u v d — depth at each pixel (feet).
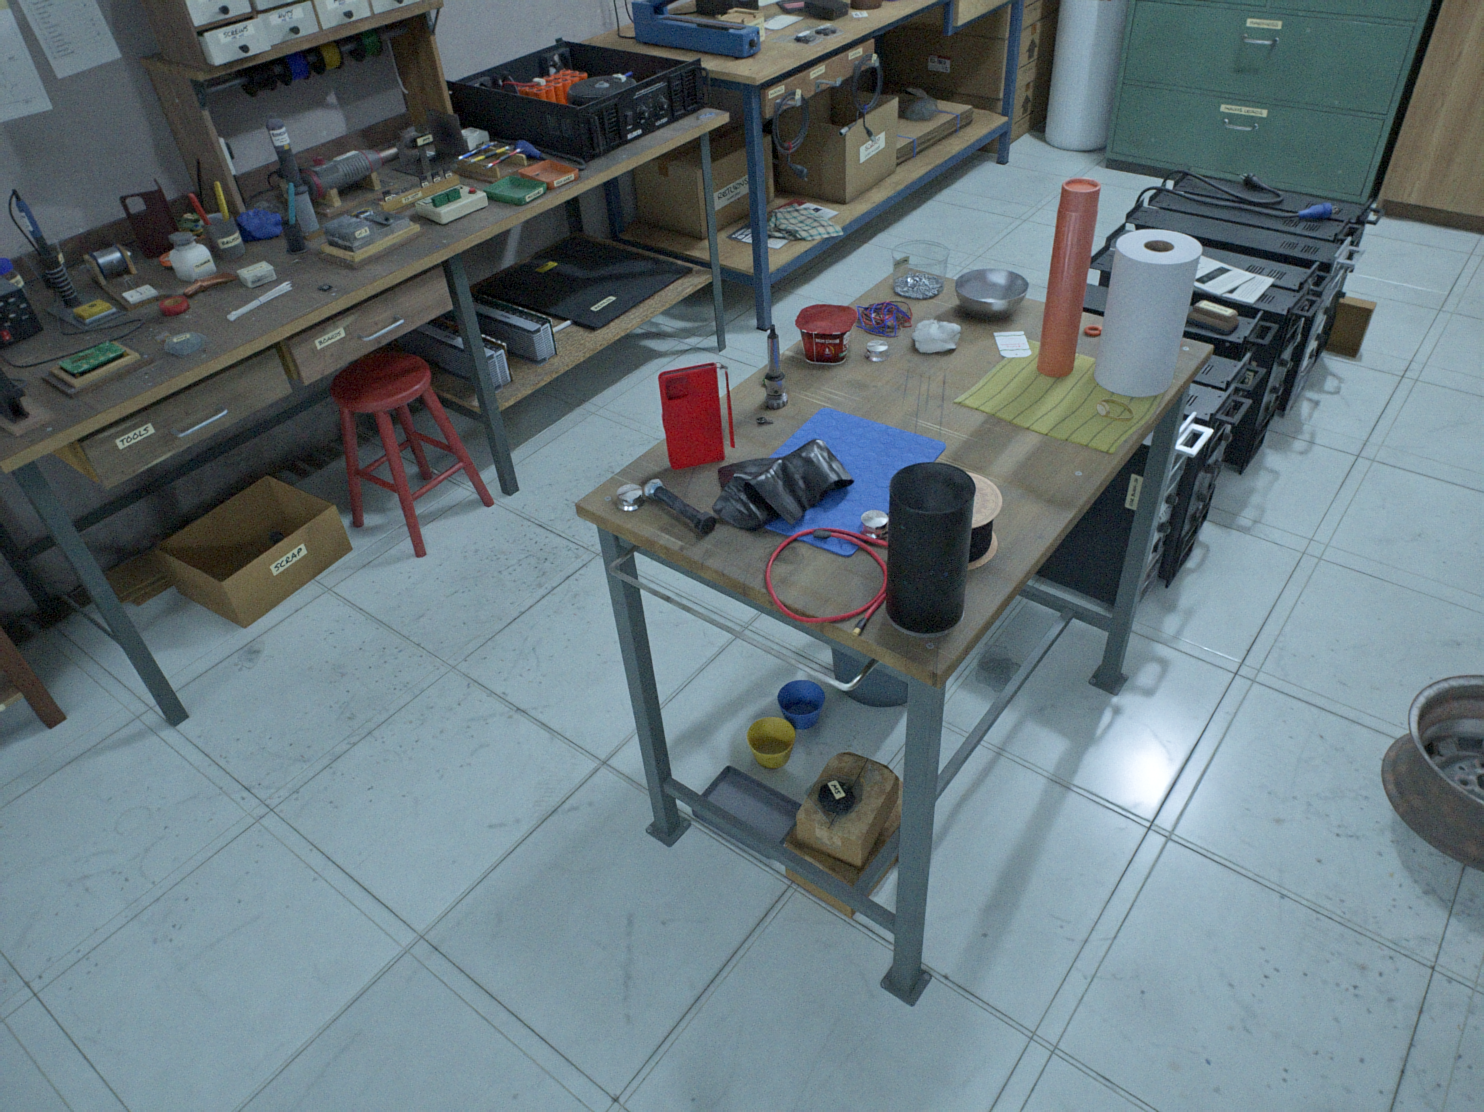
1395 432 9.884
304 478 10.407
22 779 7.675
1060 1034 5.820
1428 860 6.489
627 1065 5.834
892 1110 5.569
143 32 8.185
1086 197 5.178
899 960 5.878
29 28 7.599
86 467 6.865
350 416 9.008
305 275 7.885
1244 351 8.287
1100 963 6.120
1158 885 6.472
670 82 9.740
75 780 7.637
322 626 8.738
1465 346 10.953
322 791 7.422
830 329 5.933
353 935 6.547
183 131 8.428
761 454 5.446
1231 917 6.282
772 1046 5.865
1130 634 8.104
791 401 5.816
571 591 8.881
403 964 6.378
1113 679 7.642
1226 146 13.974
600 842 6.957
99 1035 6.153
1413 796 6.704
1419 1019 5.761
